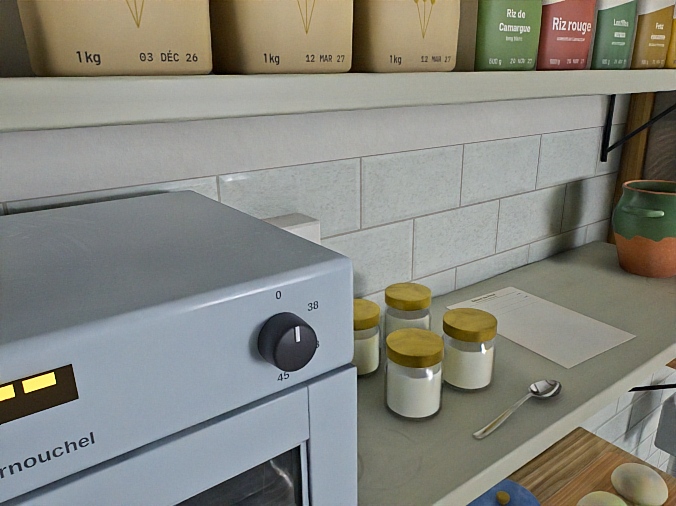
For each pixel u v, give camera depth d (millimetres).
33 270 294
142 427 251
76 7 318
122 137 492
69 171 472
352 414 338
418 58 492
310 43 421
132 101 284
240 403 283
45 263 305
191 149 534
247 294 268
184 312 249
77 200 482
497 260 902
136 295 257
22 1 336
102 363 232
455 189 791
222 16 401
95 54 331
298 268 289
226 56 411
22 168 450
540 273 912
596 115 973
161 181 524
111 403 239
